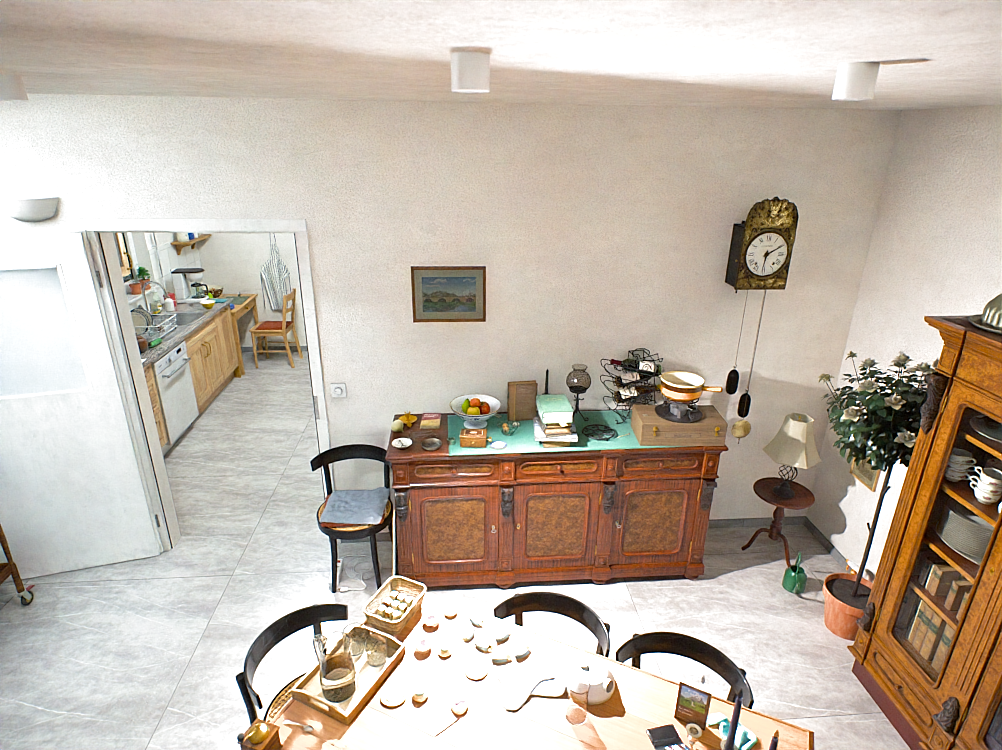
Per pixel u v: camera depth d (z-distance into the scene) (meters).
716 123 3.221
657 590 3.625
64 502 3.551
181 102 2.977
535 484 3.378
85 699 2.876
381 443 3.764
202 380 5.690
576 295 3.512
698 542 3.605
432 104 3.073
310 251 3.294
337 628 3.312
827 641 3.272
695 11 0.856
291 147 3.093
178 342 5.180
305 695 1.981
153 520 3.789
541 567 3.598
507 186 3.253
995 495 2.364
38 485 3.471
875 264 3.501
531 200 3.291
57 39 1.199
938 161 3.035
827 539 3.997
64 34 1.137
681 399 3.251
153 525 3.799
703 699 1.896
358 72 1.738
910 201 3.225
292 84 2.179
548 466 3.346
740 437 3.783
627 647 2.257
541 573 3.594
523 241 3.370
